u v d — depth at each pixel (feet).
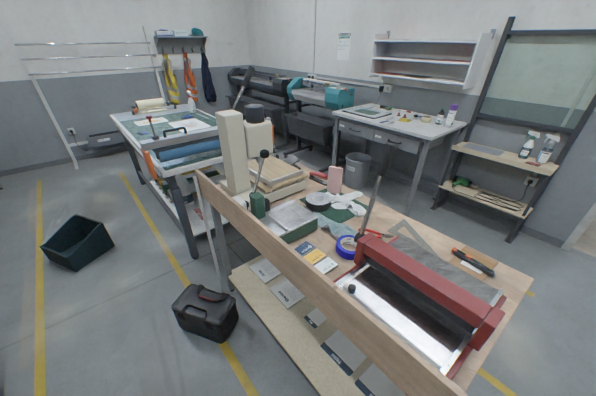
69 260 6.922
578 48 6.318
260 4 14.277
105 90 13.034
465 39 7.935
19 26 10.502
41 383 4.861
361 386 4.275
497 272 3.269
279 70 15.006
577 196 7.261
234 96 16.508
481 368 5.070
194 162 6.117
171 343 5.492
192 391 4.751
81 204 10.023
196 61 14.998
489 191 8.820
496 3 7.136
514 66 7.308
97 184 11.370
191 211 8.284
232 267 7.290
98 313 6.088
